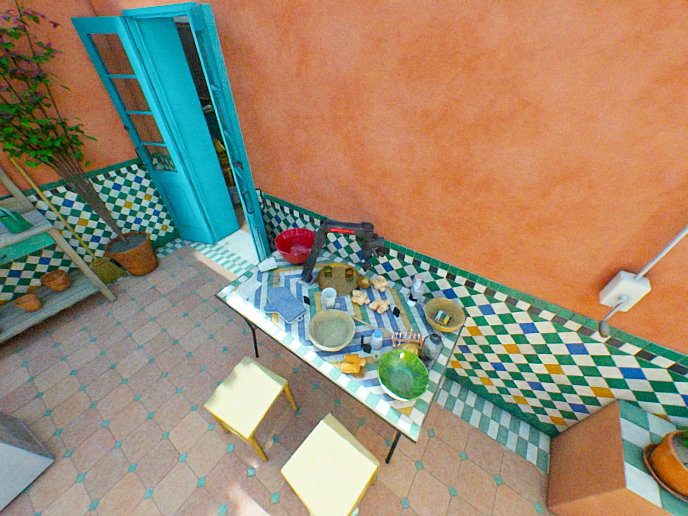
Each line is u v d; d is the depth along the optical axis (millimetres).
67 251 2092
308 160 1582
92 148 2345
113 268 2673
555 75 798
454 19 863
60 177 2248
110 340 2186
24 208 2104
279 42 1276
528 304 1244
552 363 1341
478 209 1149
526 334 1339
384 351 1279
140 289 2622
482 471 1512
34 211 2124
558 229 1012
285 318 1411
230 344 2149
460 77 937
